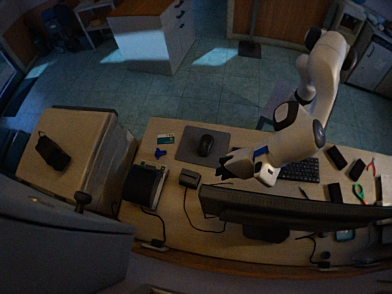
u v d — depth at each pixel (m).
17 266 0.076
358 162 0.781
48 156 0.579
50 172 0.657
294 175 0.803
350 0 1.151
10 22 1.811
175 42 1.896
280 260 0.674
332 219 0.387
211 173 0.852
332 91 0.480
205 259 0.629
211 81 2.054
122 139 0.887
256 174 0.464
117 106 2.016
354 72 1.703
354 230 0.664
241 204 0.379
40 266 0.098
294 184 0.798
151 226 0.775
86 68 2.380
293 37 2.078
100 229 0.184
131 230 0.266
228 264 0.591
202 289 0.294
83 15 2.227
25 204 0.092
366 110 1.775
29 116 2.140
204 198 0.391
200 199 0.411
